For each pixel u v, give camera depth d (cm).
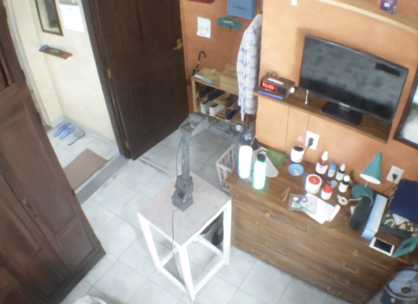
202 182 211.3
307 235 201.1
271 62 192.2
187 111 381.1
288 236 213.4
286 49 180.9
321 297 238.1
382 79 147.0
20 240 184.8
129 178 333.7
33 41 323.9
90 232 244.6
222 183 319.5
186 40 356.4
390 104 152.1
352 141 192.5
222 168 307.2
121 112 304.4
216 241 273.5
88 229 241.3
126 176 335.7
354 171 205.0
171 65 326.8
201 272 260.0
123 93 295.4
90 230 243.8
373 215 175.6
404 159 176.6
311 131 206.5
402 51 141.0
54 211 204.3
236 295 244.7
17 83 149.0
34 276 204.5
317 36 165.0
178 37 314.6
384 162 186.9
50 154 185.8
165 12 287.1
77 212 224.3
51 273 219.6
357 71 152.9
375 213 176.5
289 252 224.5
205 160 347.9
